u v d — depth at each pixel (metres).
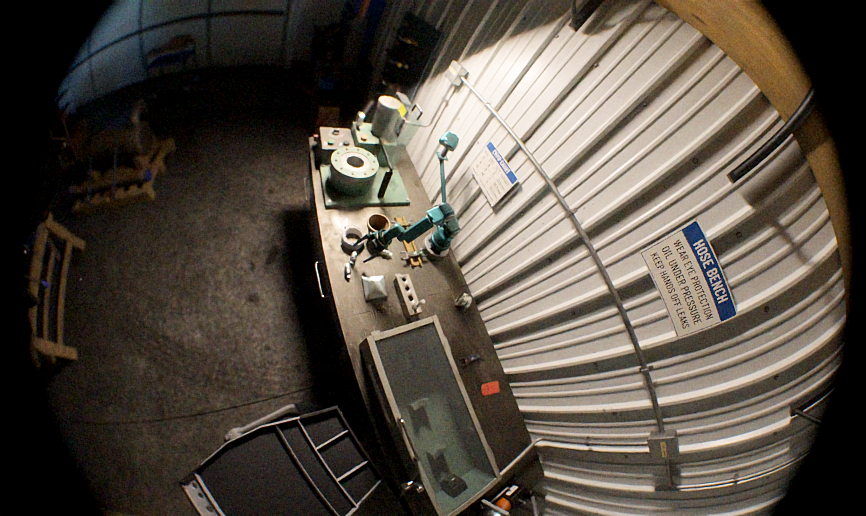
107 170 0.766
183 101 1.597
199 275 1.216
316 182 1.078
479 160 1.027
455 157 1.196
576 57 0.549
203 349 1.049
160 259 1.066
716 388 0.330
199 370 0.978
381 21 1.676
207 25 1.348
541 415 0.934
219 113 1.825
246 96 2.131
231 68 2.228
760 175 0.206
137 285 0.889
